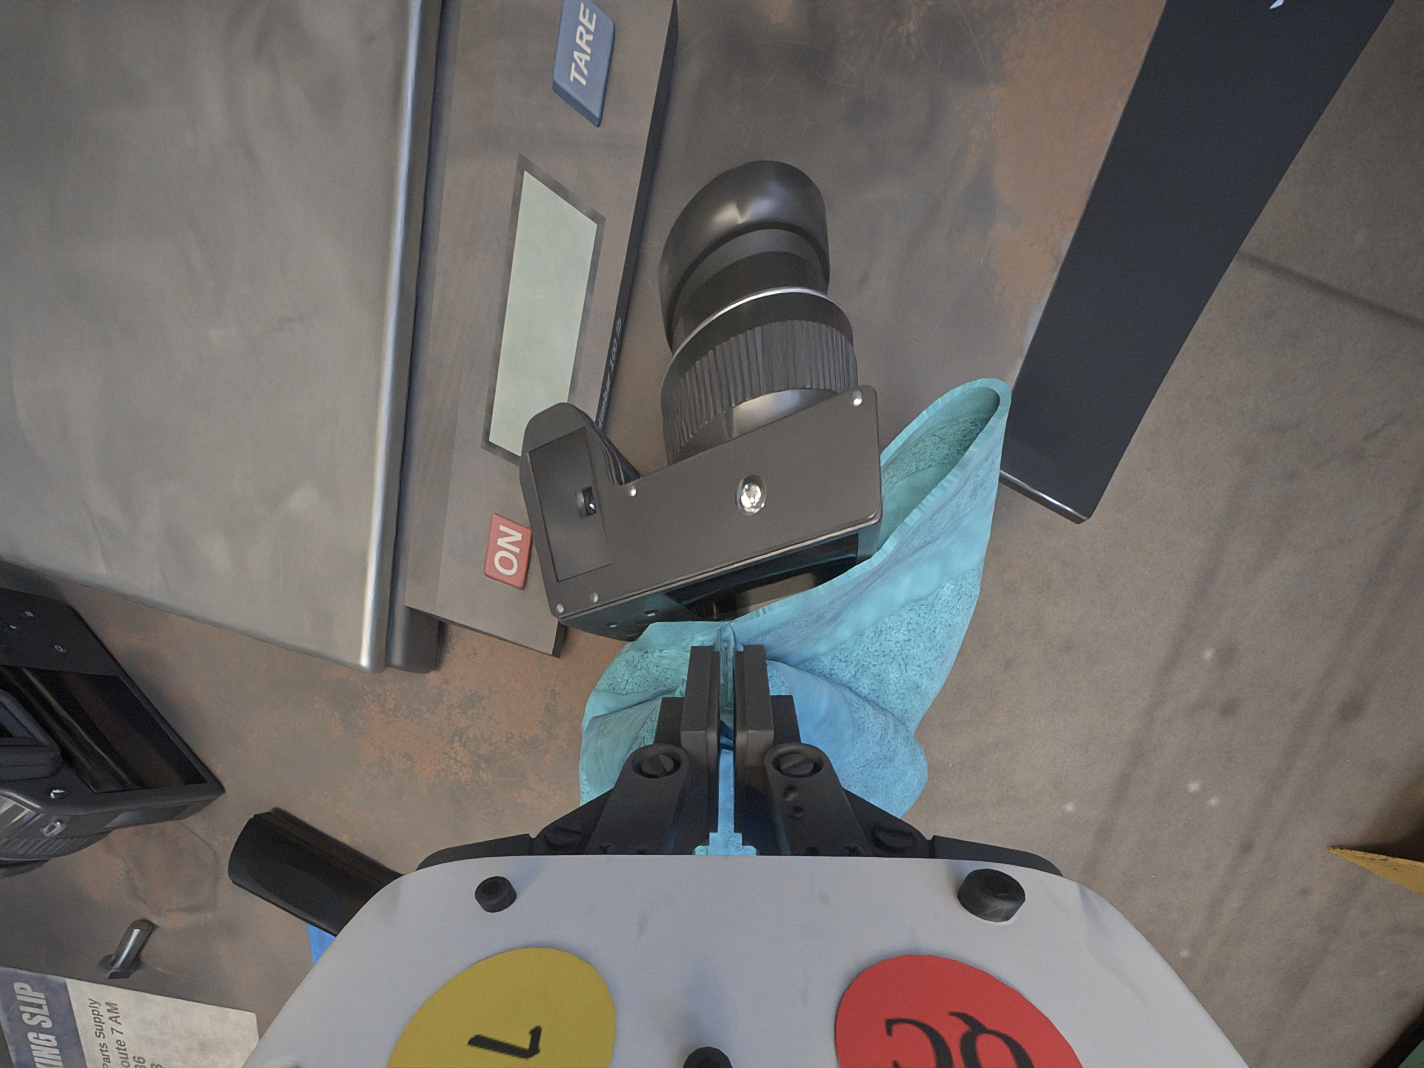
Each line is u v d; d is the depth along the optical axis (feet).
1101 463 1.844
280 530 0.616
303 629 0.651
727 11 0.589
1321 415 2.859
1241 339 2.772
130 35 0.488
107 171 0.520
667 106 0.616
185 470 0.601
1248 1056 4.177
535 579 0.712
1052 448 1.834
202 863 0.961
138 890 0.985
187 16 0.483
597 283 0.613
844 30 0.590
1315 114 1.563
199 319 0.555
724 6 0.588
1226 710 3.361
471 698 0.845
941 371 0.684
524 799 0.895
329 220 0.525
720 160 0.629
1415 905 3.720
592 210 0.586
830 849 0.217
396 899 0.179
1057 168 0.618
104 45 0.491
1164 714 3.385
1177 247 1.694
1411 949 3.827
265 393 0.574
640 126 0.573
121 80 0.498
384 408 0.576
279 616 0.647
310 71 0.491
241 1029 1.076
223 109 0.502
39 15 0.487
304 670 0.842
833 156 0.623
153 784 0.803
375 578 0.633
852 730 0.579
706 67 0.604
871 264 0.653
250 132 0.506
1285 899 3.747
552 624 0.741
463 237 0.564
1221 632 3.219
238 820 0.931
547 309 0.604
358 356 0.559
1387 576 3.087
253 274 0.541
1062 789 3.566
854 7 0.584
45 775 0.684
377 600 0.645
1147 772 3.506
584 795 0.845
